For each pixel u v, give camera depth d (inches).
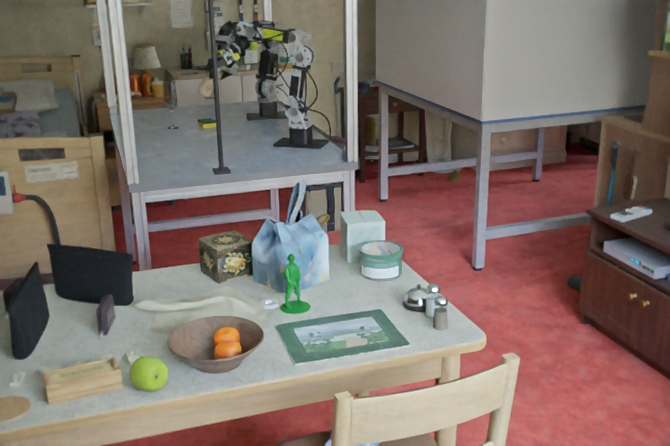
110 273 83.28
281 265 85.61
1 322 81.21
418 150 229.31
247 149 130.86
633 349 130.99
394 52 187.90
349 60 117.06
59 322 80.98
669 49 127.35
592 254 135.65
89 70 209.91
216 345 72.87
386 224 193.48
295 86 129.03
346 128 121.34
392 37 187.88
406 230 189.25
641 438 109.46
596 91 160.45
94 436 68.15
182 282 90.00
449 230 188.74
